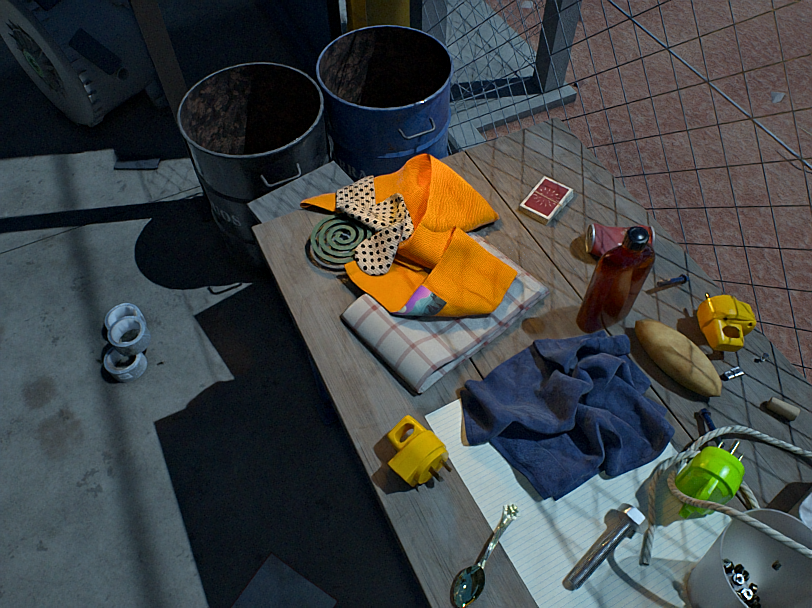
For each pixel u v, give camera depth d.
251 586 1.543
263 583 1.546
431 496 0.908
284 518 1.634
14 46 2.334
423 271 1.117
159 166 2.351
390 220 1.164
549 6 2.319
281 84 1.892
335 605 1.518
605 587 0.838
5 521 1.635
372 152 1.862
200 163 1.725
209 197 1.866
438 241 1.116
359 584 1.545
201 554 1.586
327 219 1.170
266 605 1.519
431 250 1.098
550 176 1.259
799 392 0.993
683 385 0.987
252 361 1.891
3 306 2.009
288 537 1.608
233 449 1.739
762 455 0.937
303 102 1.909
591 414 0.914
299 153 1.702
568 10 2.288
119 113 2.519
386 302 1.062
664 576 0.845
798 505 0.853
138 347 1.828
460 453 0.943
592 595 0.833
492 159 1.287
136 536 1.612
